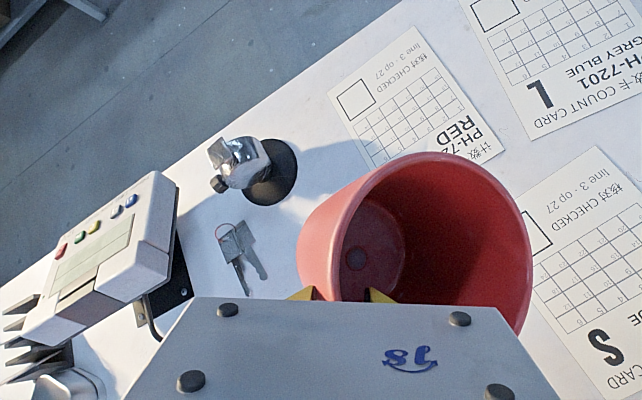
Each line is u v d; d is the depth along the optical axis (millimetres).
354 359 109
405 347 115
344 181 422
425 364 108
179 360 108
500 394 95
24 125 2386
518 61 365
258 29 1722
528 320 330
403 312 133
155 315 498
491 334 121
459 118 380
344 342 116
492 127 367
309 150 446
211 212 491
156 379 101
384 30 431
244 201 473
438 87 393
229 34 1791
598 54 339
